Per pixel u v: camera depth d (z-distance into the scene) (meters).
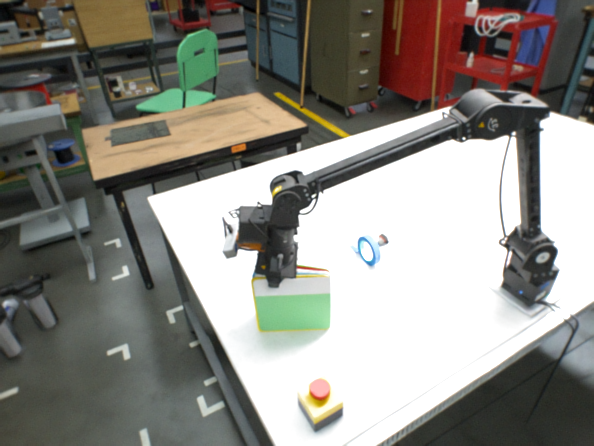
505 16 2.963
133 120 2.315
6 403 1.712
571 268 1.119
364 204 1.433
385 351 0.935
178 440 1.546
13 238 2.684
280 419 0.818
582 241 1.208
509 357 0.923
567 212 1.329
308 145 3.598
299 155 1.772
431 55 3.782
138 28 4.103
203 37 2.467
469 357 0.909
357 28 3.573
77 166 3.061
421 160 1.675
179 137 2.083
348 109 3.995
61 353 1.907
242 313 1.052
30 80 2.746
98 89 5.309
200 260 1.234
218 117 2.283
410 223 1.328
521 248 0.947
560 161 1.605
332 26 3.726
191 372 1.785
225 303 1.084
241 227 0.792
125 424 1.609
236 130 2.118
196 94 2.827
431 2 3.498
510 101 0.773
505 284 1.050
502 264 1.147
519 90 4.441
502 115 0.712
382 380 0.875
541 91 4.276
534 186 0.871
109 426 1.606
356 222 1.349
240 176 1.648
